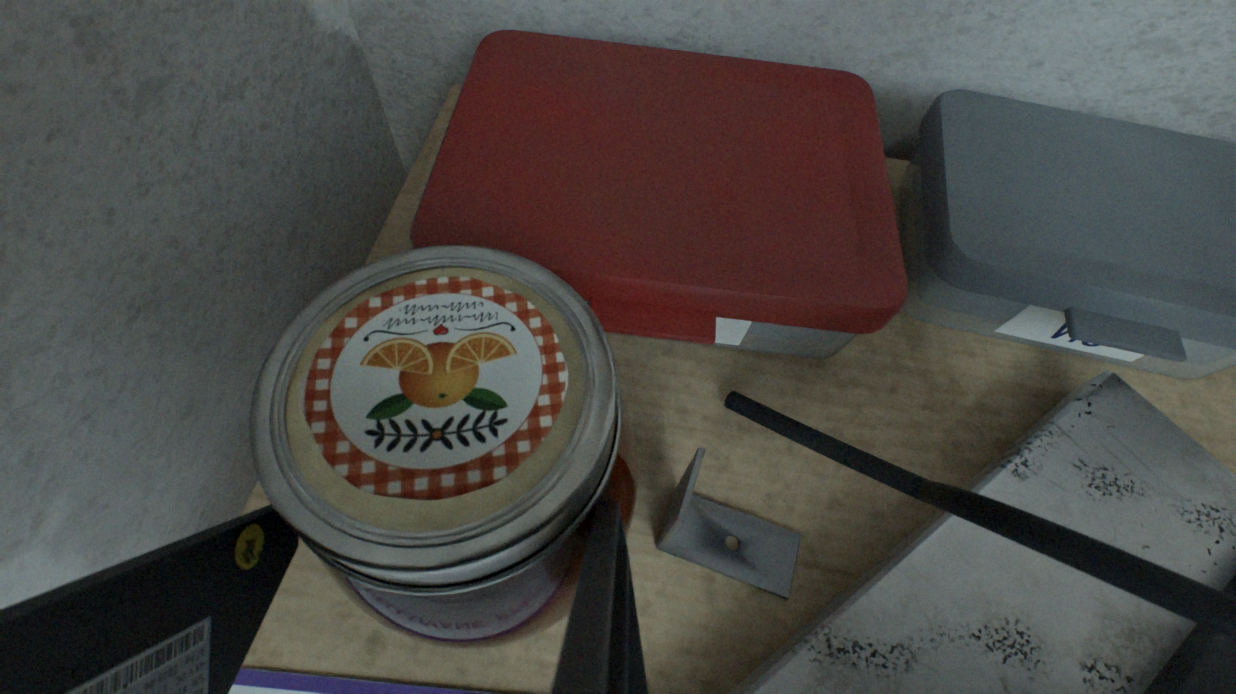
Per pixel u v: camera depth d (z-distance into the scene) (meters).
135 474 0.195
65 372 0.164
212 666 0.100
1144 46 0.221
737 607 0.170
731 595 0.171
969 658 0.151
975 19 0.223
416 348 0.115
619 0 0.241
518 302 0.121
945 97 0.222
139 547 0.202
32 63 0.142
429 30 0.268
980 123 0.217
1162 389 0.216
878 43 0.238
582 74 0.217
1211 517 0.174
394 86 0.300
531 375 0.113
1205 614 0.090
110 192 0.168
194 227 0.201
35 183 0.147
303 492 0.098
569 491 0.101
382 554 0.094
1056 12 0.216
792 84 0.222
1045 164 0.208
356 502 0.099
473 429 0.107
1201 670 0.144
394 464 0.103
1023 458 0.180
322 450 0.103
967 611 0.157
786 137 0.207
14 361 0.150
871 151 0.204
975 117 0.219
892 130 0.271
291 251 0.257
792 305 0.172
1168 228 0.196
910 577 0.160
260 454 0.101
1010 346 0.221
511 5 0.251
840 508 0.186
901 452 0.197
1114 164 0.211
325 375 0.111
